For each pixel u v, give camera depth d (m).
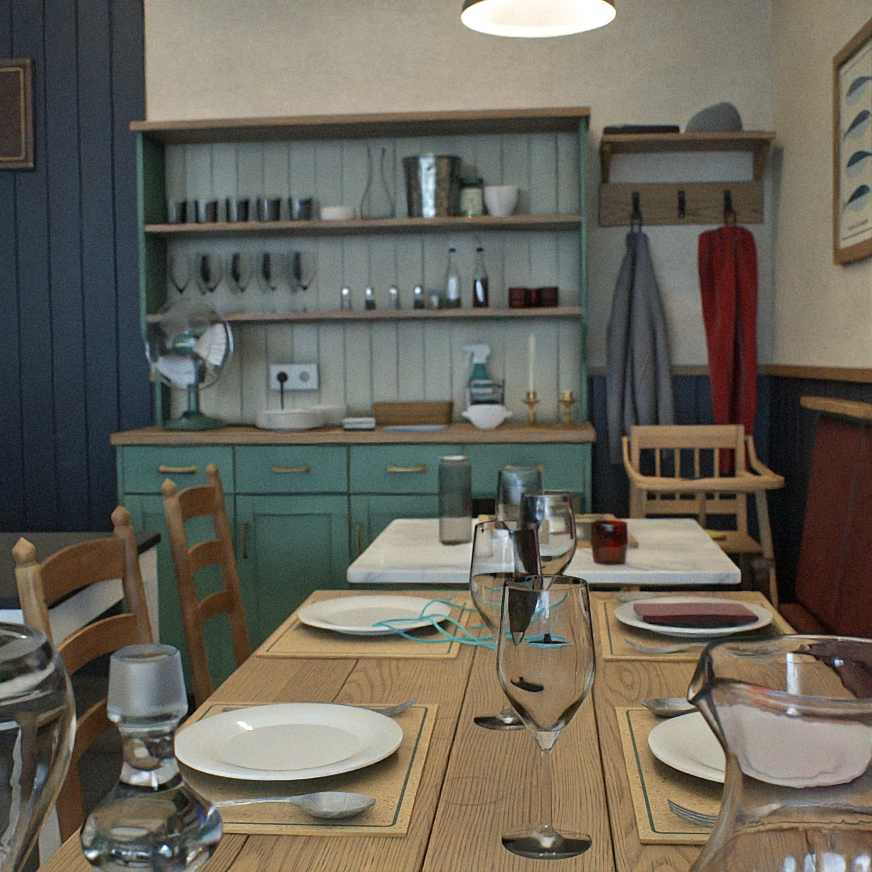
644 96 3.893
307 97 3.996
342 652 1.460
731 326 3.783
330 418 3.769
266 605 3.593
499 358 3.953
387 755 1.026
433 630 1.573
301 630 1.582
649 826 0.903
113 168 4.066
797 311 3.497
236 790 0.991
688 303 3.926
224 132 3.814
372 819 0.925
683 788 0.982
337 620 1.595
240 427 3.844
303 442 3.531
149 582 2.149
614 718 1.192
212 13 4.006
